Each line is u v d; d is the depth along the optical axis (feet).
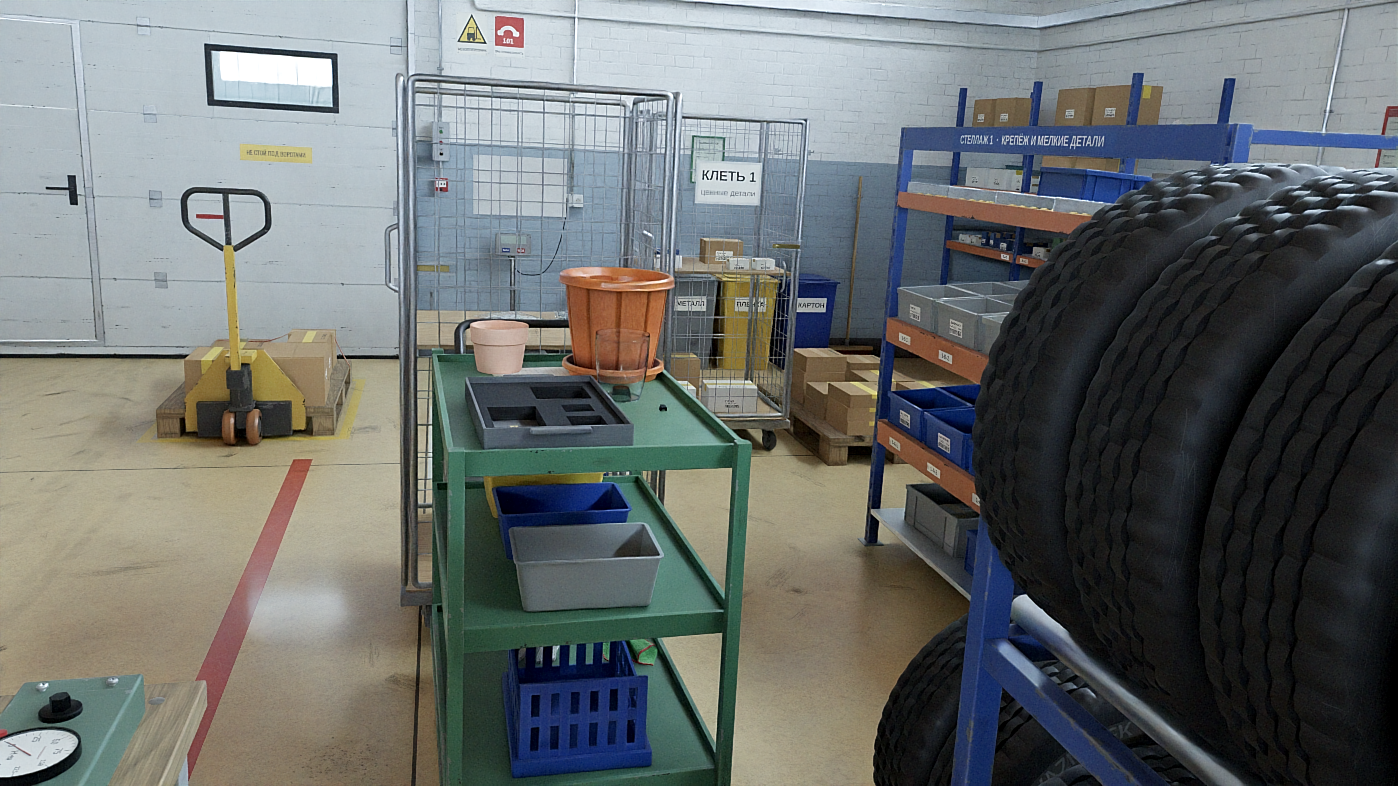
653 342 9.031
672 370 18.592
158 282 22.267
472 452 6.620
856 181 25.671
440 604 9.948
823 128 25.198
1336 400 2.646
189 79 21.594
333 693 9.721
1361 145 7.875
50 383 20.178
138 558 12.474
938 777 5.889
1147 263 3.670
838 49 24.865
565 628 7.044
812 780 8.749
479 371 9.114
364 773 8.555
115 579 11.892
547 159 12.216
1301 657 2.623
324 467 16.054
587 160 24.120
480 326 9.270
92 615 11.029
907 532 13.120
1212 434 3.078
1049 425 3.734
